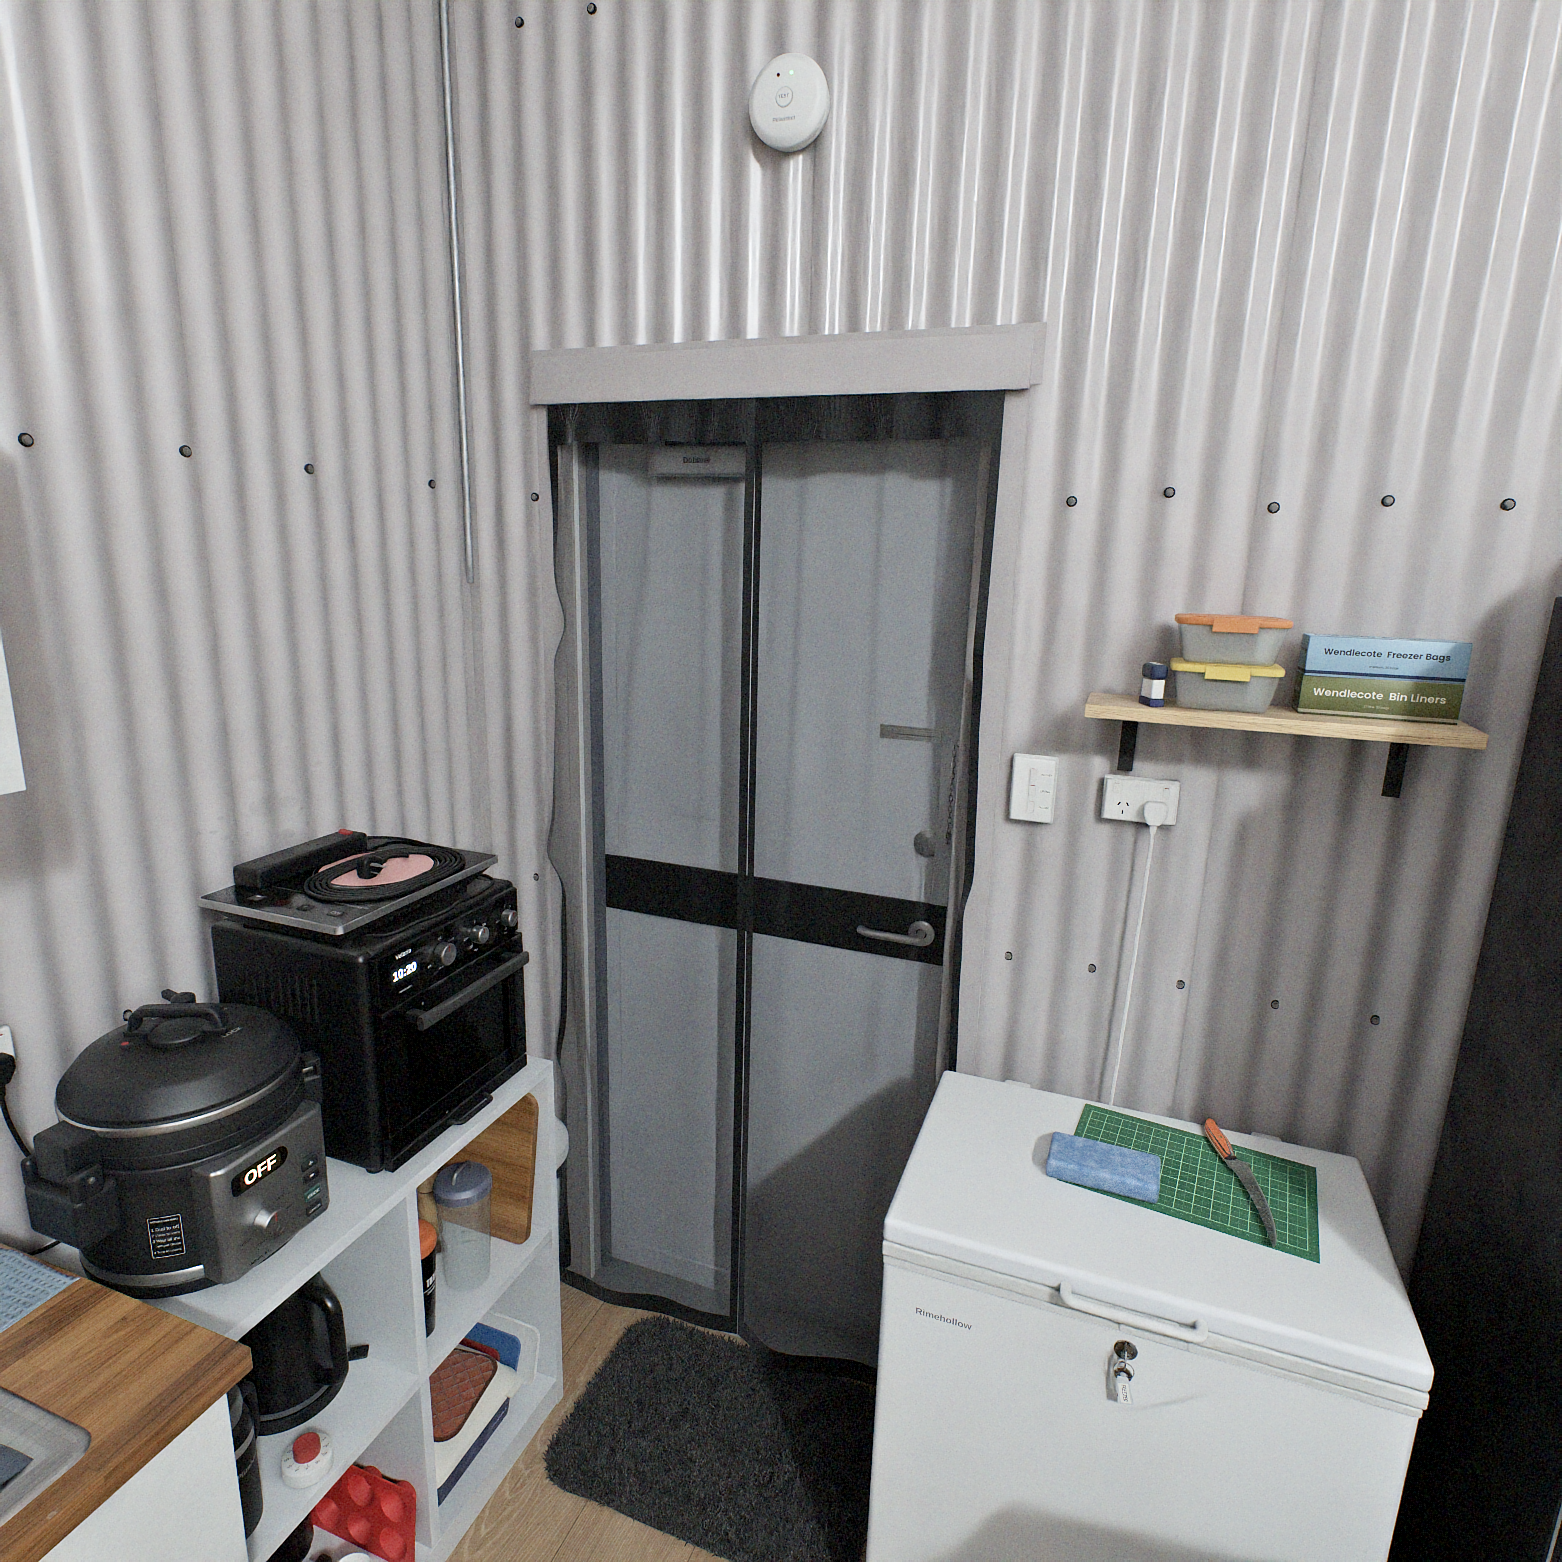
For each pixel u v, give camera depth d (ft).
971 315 5.232
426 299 6.104
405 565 6.125
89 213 4.157
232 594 5.002
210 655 4.892
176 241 4.554
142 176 4.340
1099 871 5.606
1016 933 5.859
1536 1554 3.636
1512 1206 4.163
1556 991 3.986
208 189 4.628
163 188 4.428
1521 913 4.408
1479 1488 4.172
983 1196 4.684
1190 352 4.852
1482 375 4.471
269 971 4.789
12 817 4.101
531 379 6.150
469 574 6.633
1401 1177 5.357
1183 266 4.808
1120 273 4.936
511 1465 6.131
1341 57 4.392
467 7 5.888
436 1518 5.417
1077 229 4.962
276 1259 4.322
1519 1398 3.906
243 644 5.079
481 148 6.057
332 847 5.262
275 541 5.191
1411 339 4.515
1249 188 4.636
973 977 5.961
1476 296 4.399
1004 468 5.275
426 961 4.927
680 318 5.807
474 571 6.666
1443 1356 4.723
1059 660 5.393
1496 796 4.786
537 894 7.137
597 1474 6.059
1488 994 4.677
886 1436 4.788
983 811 5.719
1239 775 5.181
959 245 5.140
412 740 6.374
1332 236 4.579
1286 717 4.648
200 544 4.779
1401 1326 3.951
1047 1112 5.412
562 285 5.999
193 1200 3.977
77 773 4.341
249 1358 3.458
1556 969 4.008
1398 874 5.049
